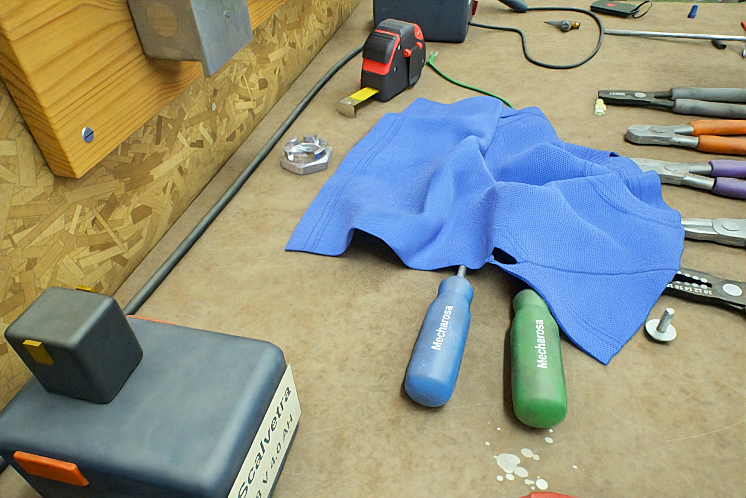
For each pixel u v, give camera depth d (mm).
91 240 372
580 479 283
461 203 446
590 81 638
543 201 387
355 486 283
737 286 369
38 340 212
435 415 313
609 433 301
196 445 221
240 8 382
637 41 723
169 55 362
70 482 232
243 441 230
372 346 352
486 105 555
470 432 304
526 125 526
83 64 320
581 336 347
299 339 359
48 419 233
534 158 467
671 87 618
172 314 379
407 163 510
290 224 452
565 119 572
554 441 299
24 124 310
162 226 448
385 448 299
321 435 306
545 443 298
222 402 236
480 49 723
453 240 420
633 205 424
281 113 604
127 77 357
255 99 579
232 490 223
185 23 344
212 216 454
